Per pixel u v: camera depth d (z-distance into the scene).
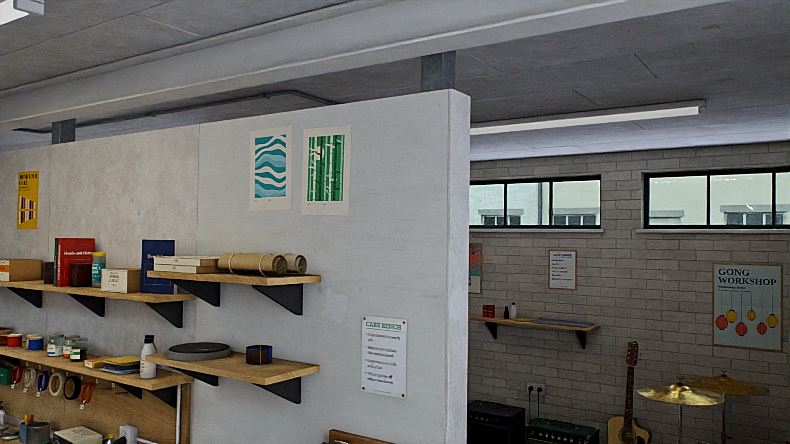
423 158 1.875
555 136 4.110
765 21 1.943
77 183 2.940
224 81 2.142
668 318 4.565
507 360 5.259
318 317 2.089
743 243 4.309
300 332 2.132
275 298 2.019
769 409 4.198
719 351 4.374
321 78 2.705
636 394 4.675
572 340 4.955
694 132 3.896
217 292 2.349
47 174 3.095
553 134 4.035
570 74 2.586
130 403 2.628
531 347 5.144
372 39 1.838
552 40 2.154
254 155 2.278
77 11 1.937
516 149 4.713
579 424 4.907
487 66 2.483
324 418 2.063
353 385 1.999
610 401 4.779
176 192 2.526
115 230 2.757
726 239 4.368
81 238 2.758
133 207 2.687
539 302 5.116
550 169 5.094
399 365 1.899
